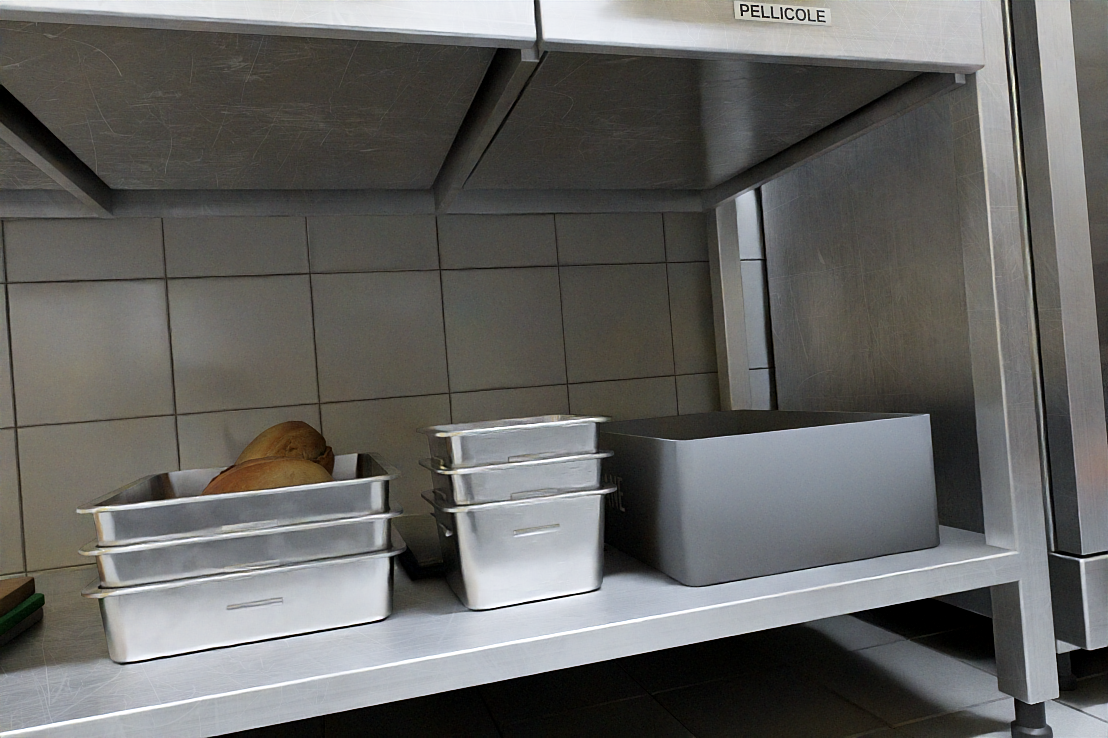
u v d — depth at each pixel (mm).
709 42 658
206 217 1090
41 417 1052
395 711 969
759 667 1020
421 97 755
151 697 549
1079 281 831
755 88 801
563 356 1275
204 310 1116
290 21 558
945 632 1095
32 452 1047
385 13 578
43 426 1053
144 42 600
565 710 934
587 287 1291
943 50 732
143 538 627
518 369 1252
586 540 724
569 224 1286
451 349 1220
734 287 1293
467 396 1225
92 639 703
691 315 1347
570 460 706
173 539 632
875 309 1097
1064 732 789
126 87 680
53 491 1053
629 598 702
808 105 867
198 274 1116
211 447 1113
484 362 1235
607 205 1257
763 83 789
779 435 748
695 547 720
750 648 1092
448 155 1023
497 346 1243
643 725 878
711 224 1306
